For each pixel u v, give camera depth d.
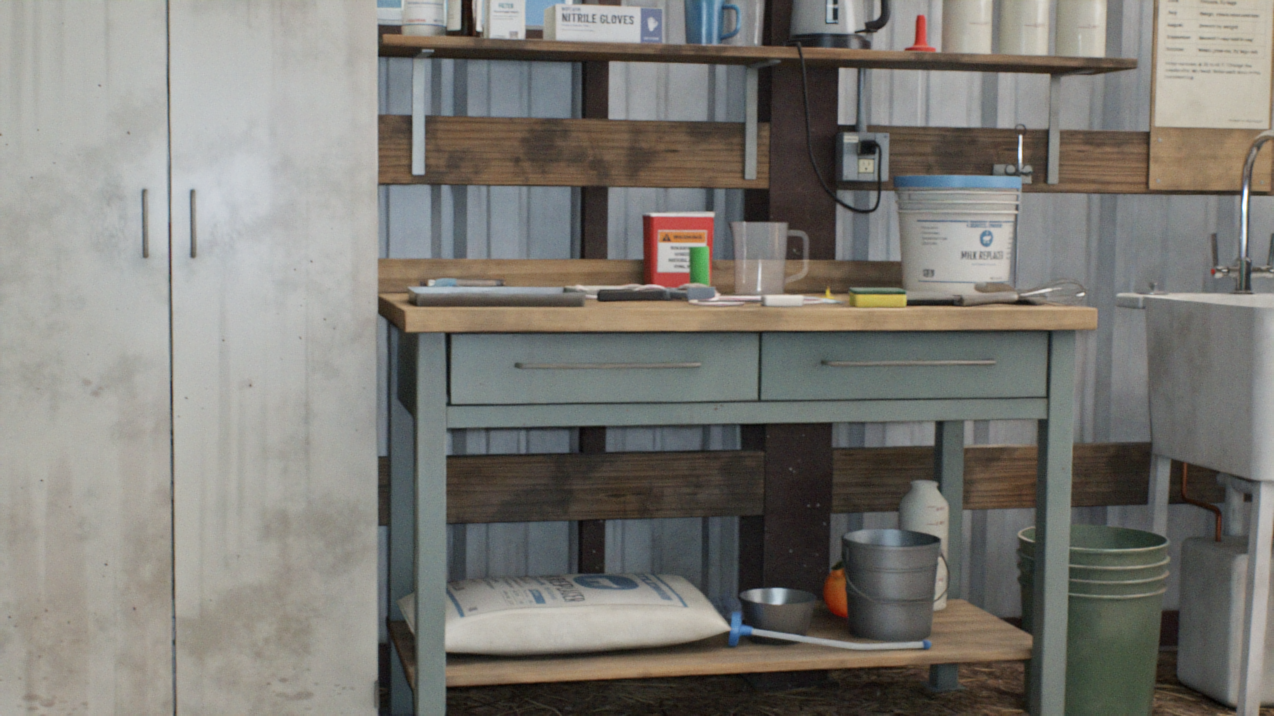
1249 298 4.081
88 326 3.221
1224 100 4.170
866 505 4.069
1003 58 3.831
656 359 3.313
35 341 3.204
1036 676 3.555
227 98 3.241
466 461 3.864
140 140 3.215
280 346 3.297
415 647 3.289
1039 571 3.538
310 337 3.307
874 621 3.641
